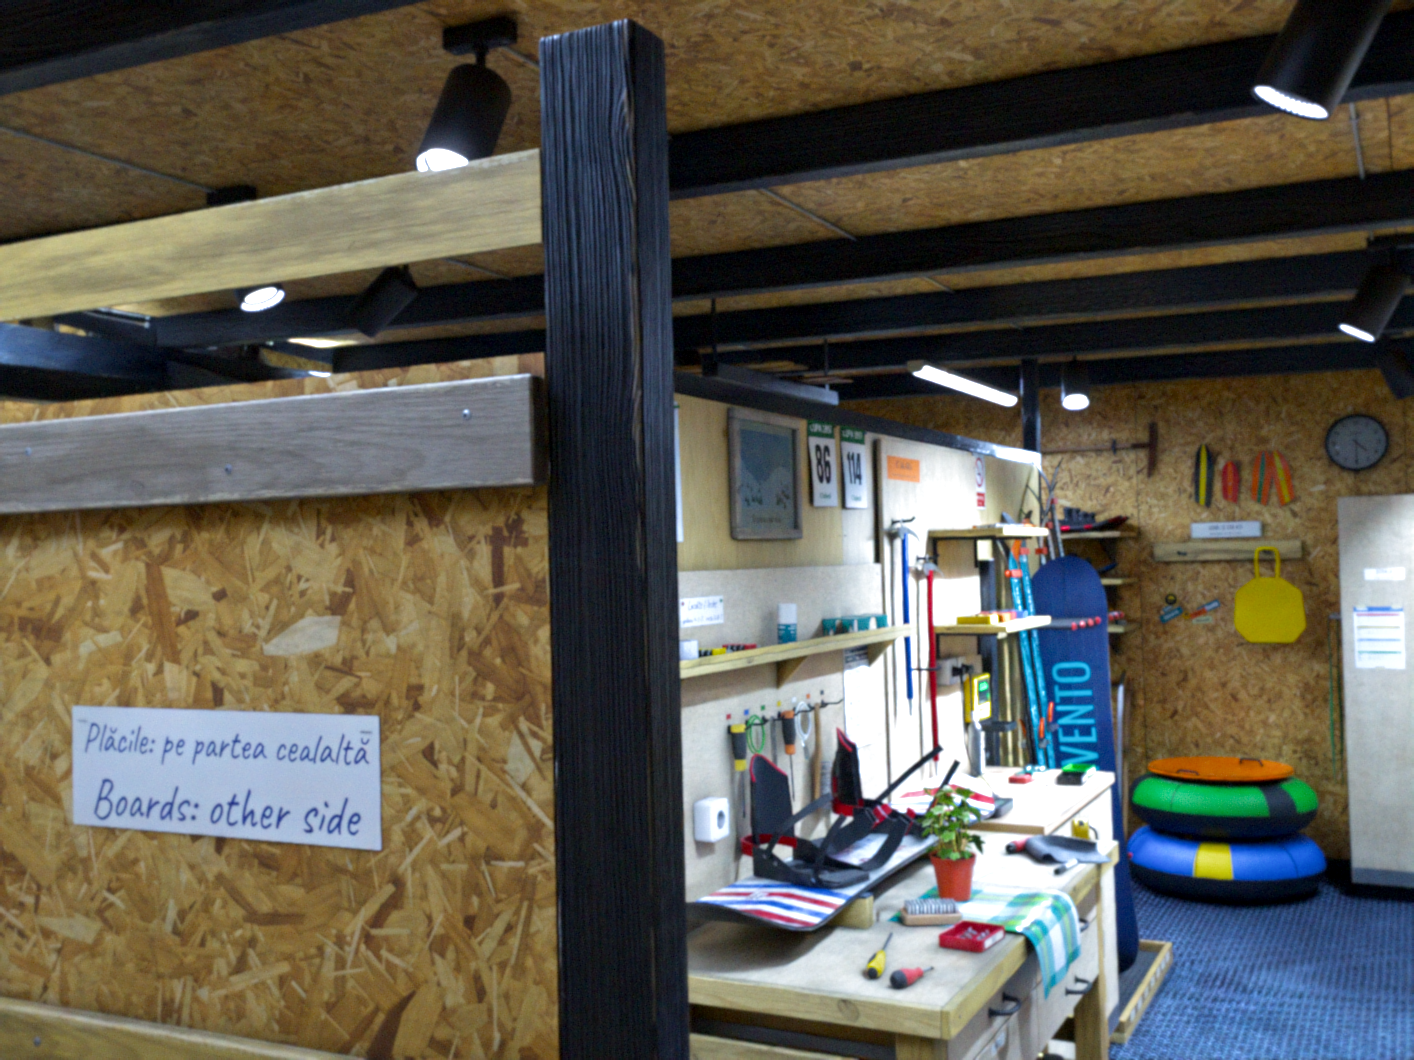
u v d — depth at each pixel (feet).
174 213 11.934
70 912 3.520
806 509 11.596
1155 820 21.505
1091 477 24.439
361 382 3.100
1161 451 23.902
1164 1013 16.160
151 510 3.401
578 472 2.836
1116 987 15.014
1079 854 11.343
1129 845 22.232
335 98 8.909
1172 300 14.593
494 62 8.258
